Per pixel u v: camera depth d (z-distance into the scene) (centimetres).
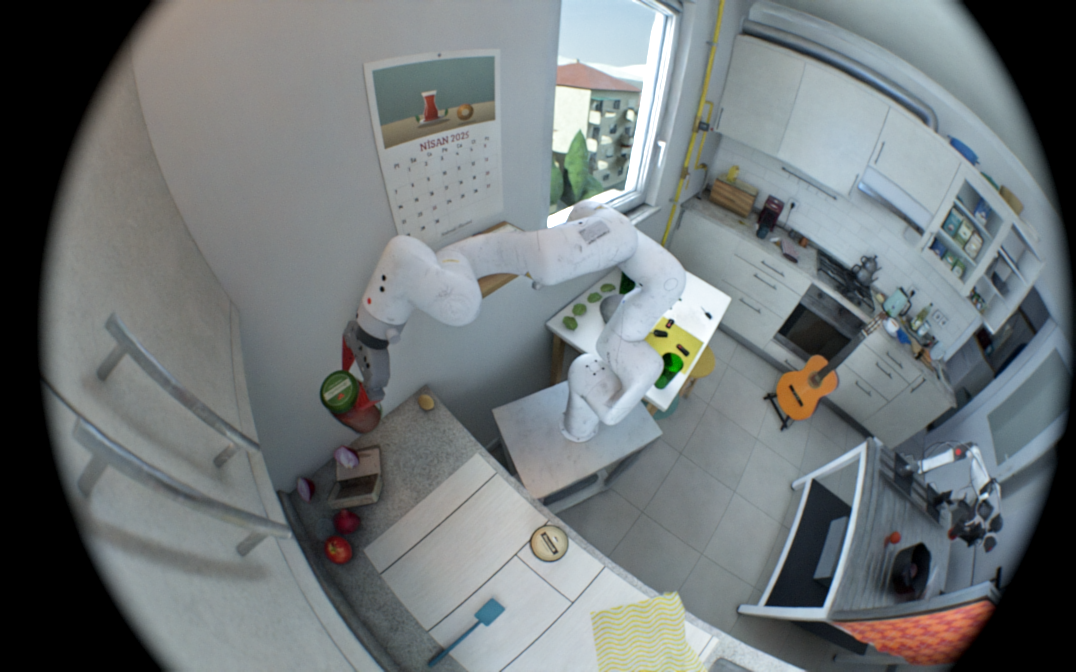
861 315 134.4
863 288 155.8
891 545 57.0
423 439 78.7
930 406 105.3
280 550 13.9
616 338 60.5
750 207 186.5
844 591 51.8
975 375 108.9
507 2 38.7
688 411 187.8
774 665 33.6
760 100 133.0
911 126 66.4
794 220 185.7
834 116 104.0
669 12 75.5
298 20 17.6
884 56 61.1
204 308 21.7
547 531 54.8
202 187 20.7
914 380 114.5
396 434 78.6
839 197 147.9
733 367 213.8
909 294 129.6
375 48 30.1
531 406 93.4
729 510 142.4
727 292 210.8
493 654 42.6
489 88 51.2
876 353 135.5
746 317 209.0
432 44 36.5
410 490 68.5
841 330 148.3
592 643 45.8
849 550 64.0
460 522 64.6
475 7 35.8
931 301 114.8
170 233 15.7
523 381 149.9
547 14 46.3
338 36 24.2
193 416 12.5
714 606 104.8
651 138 126.9
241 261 32.0
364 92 34.2
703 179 212.3
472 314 39.2
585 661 42.5
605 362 64.2
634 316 57.8
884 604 39.6
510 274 63.5
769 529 131.2
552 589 55.2
